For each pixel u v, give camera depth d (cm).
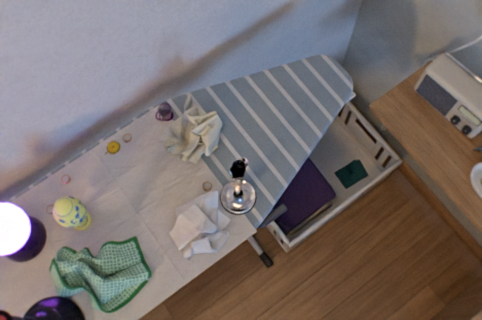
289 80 123.1
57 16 87.3
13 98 96.7
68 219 102.0
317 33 161.2
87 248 110.0
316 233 200.0
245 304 191.8
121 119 127.7
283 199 190.3
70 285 104.9
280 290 193.2
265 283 194.1
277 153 117.2
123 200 114.0
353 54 187.5
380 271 195.1
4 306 107.0
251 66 150.3
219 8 116.0
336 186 205.5
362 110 208.2
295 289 193.3
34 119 105.8
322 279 194.3
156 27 107.0
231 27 125.8
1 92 93.4
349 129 208.4
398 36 157.7
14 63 89.7
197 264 109.2
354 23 173.9
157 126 119.6
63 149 121.9
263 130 119.0
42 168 122.8
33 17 84.2
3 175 114.8
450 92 126.7
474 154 133.3
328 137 212.3
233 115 120.4
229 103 121.4
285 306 191.4
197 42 121.5
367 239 199.0
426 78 130.1
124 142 118.4
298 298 192.2
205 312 191.0
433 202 200.9
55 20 87.7
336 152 210.2
